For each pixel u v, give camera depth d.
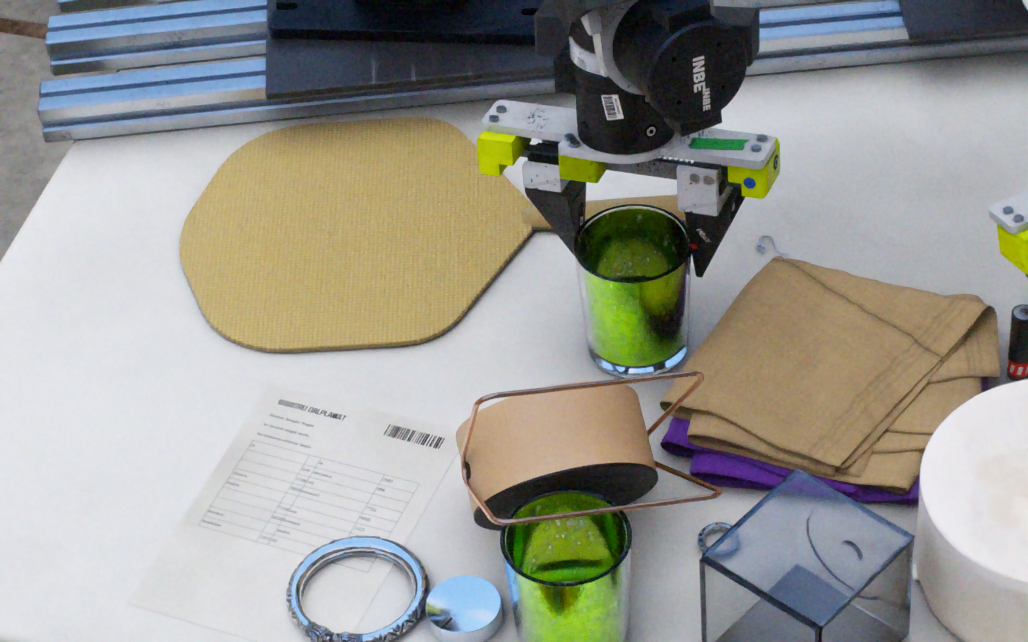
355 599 1.426
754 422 1.459
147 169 1.704
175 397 1.549
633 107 1.427
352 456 1.504
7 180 2.839
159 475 1.504
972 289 1.569
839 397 1.466
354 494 1.483
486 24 1.714
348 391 1.543
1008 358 1.502
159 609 1.430
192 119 1.724
